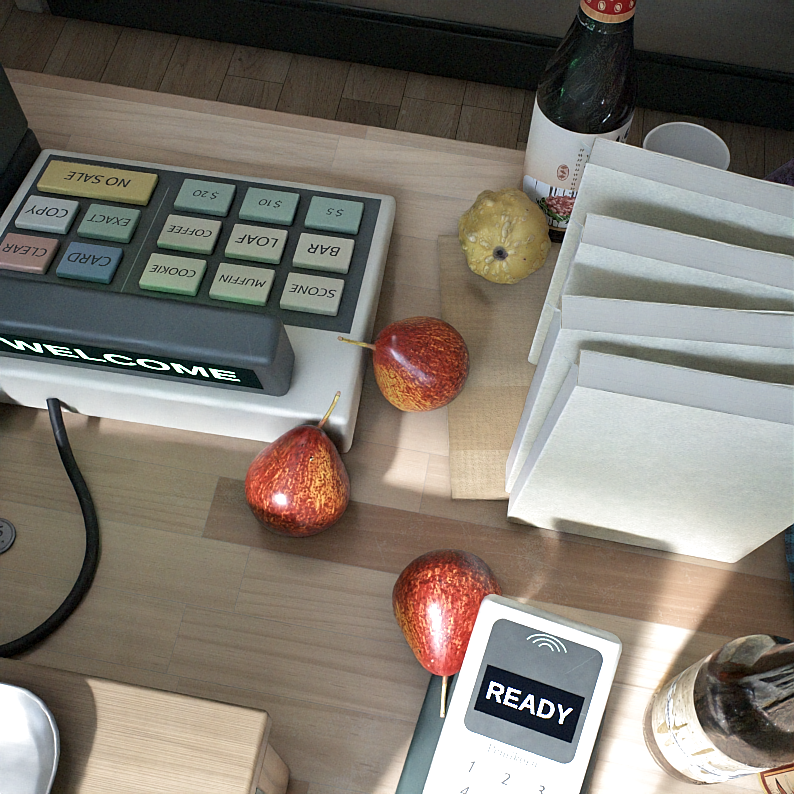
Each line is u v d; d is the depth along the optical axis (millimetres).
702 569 611
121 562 603
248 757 408
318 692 571
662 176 480
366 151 757
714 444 456
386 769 552
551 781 487
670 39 1860
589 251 464
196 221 666
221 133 762
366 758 555
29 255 636
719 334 440
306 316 624
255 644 582
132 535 611
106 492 624
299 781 548
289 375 588
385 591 599
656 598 602
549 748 489
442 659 537
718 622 596
